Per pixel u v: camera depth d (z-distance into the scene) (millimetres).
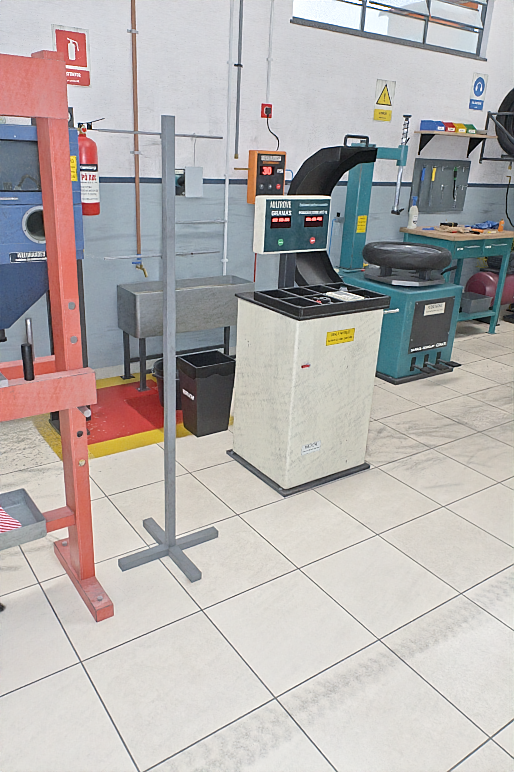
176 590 2086
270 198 2553
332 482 2824
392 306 3977
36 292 3040
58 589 2063
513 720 1666
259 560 2259
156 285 3886
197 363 3236
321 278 3299
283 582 2150
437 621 2006
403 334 3957
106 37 3280
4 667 1749
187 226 3921
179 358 3139
